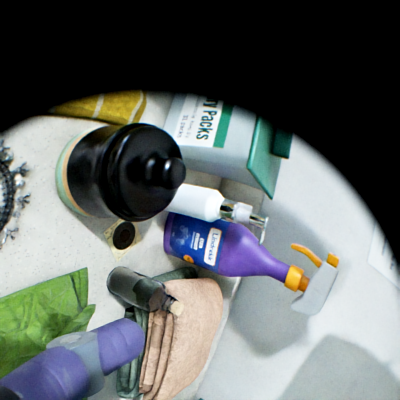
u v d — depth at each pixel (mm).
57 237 212
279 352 456
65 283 237
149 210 186
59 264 233
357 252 271
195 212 237
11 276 194
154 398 393
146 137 128
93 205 173
